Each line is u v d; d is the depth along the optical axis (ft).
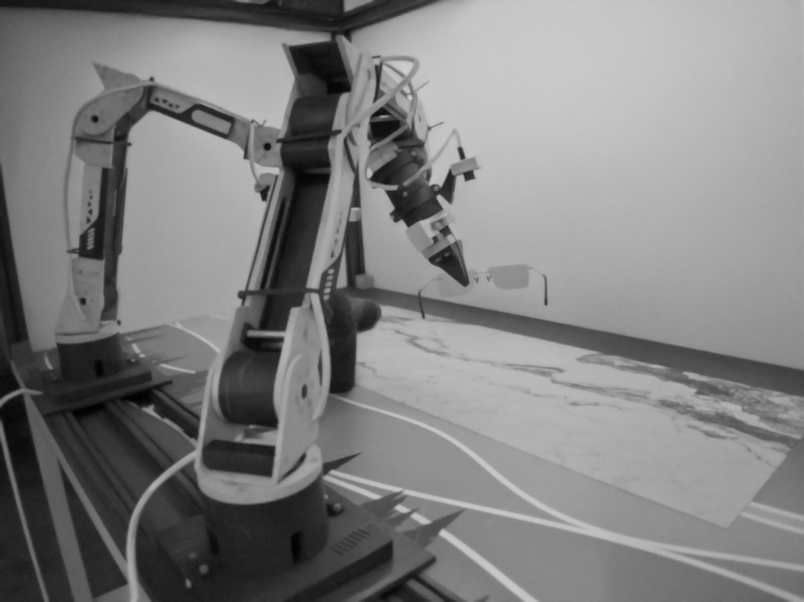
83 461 2.099
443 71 4.236
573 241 3.674
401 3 4.247
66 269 3.848
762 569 1.421
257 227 4.768
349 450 2.245
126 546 1.534
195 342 3.834
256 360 1.414
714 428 2.226
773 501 1.714
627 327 3.490
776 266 2.784
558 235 3.751
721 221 2.955
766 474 1.863
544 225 3.820
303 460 1.462
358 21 4.652
